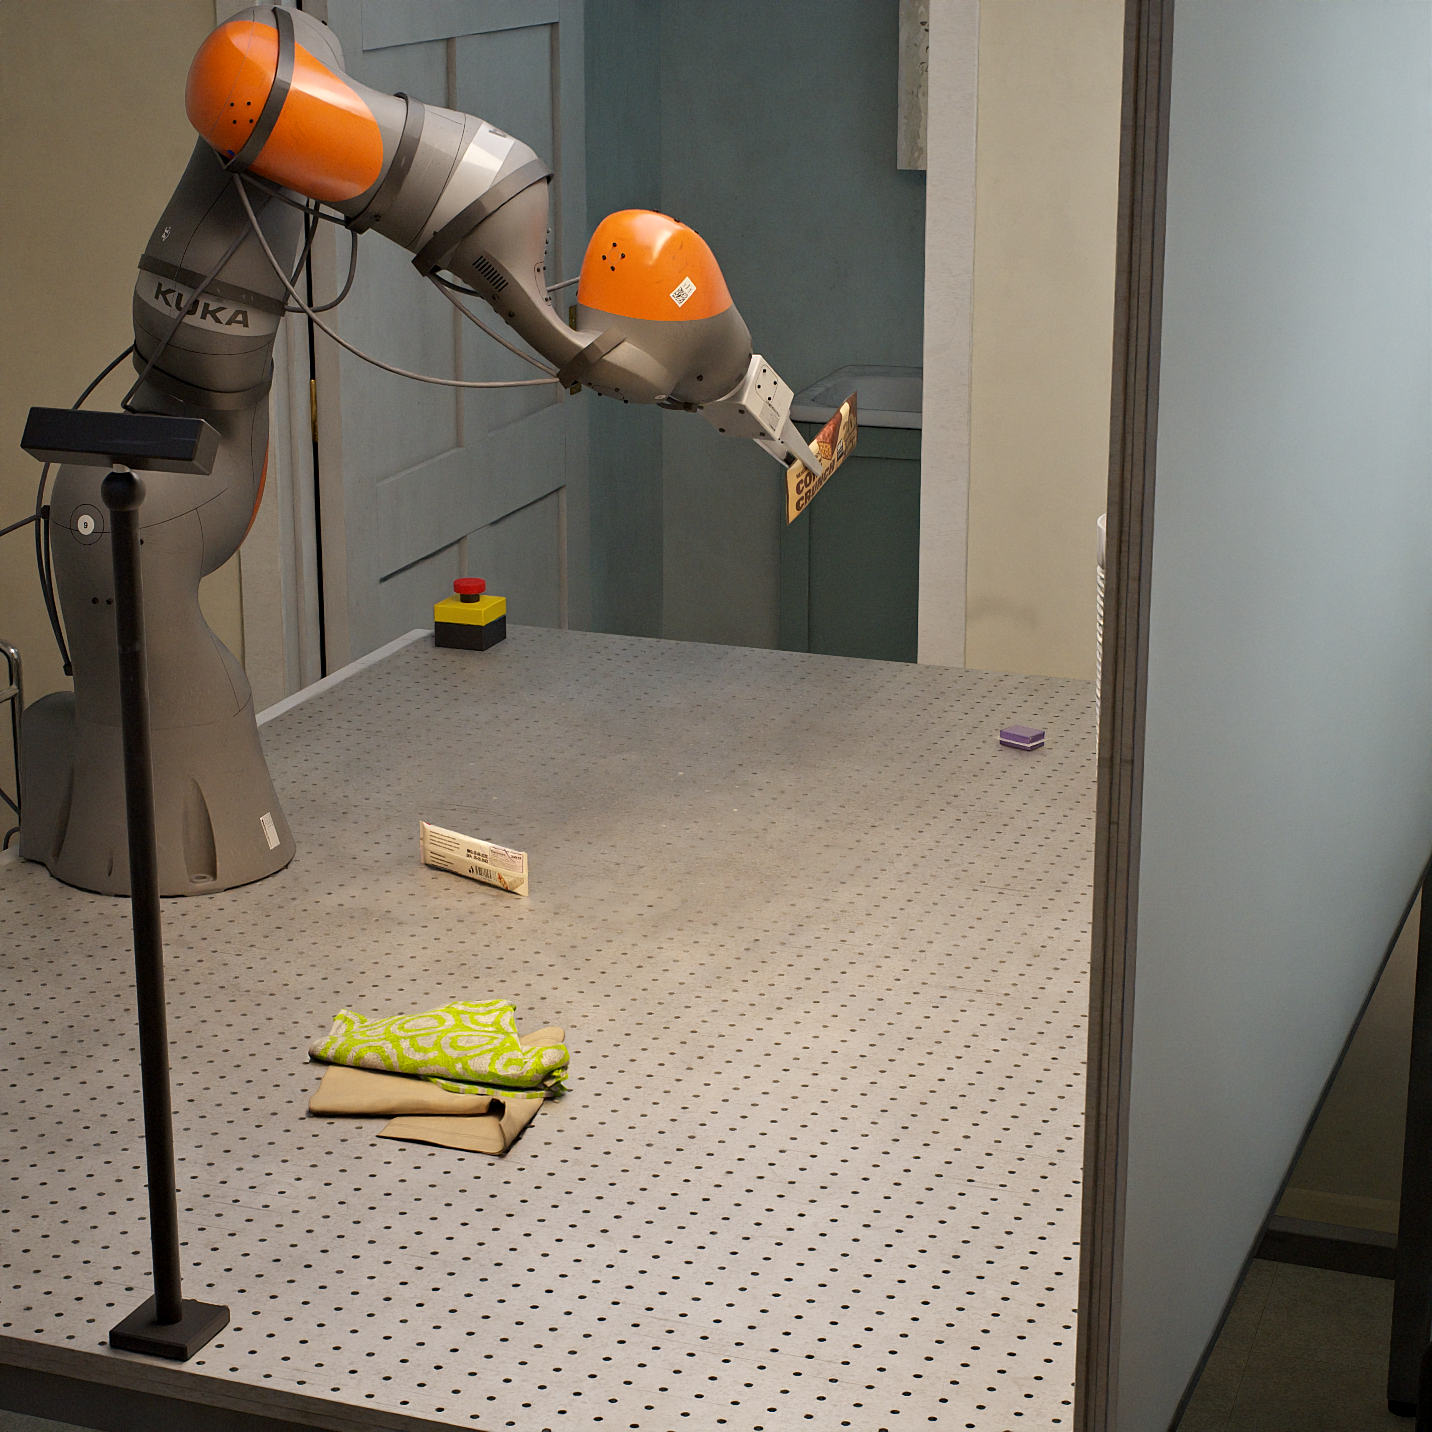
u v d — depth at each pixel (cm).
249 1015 258.8
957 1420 192.6
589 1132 235.5
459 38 456.6
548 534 511.5
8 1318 205.9
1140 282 157.5
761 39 577.7
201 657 286.0
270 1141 233.9
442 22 450.4
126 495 186.4
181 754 287.1
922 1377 198.0
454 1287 210.4
